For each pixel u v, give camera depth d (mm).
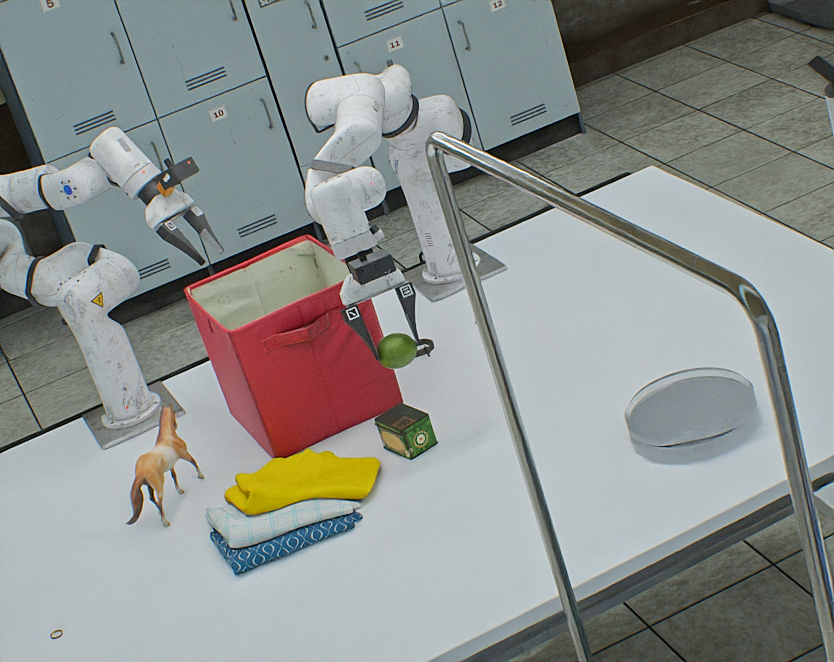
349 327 3355
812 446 2945
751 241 3665
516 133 6671
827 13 7234
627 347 3416
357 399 3411
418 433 3261
